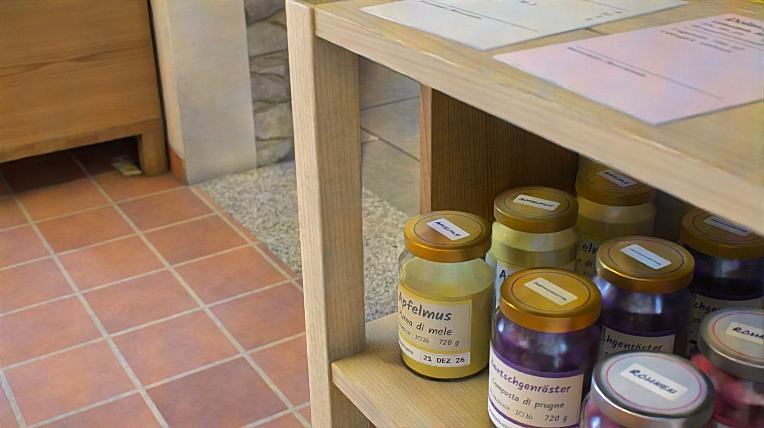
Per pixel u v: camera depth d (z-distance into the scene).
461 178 0.947
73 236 2.190
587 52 0.599
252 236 2.174
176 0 2.248
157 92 2.424
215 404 1.602
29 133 2.287
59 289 1.967
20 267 2.058
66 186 2.455
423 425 0.795
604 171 0.942
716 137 0.464
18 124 2.265
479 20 0.679
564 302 0.715
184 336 1.795
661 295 0.757
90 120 2.356
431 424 0.796
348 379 0.859
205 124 2.409
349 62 0.770
